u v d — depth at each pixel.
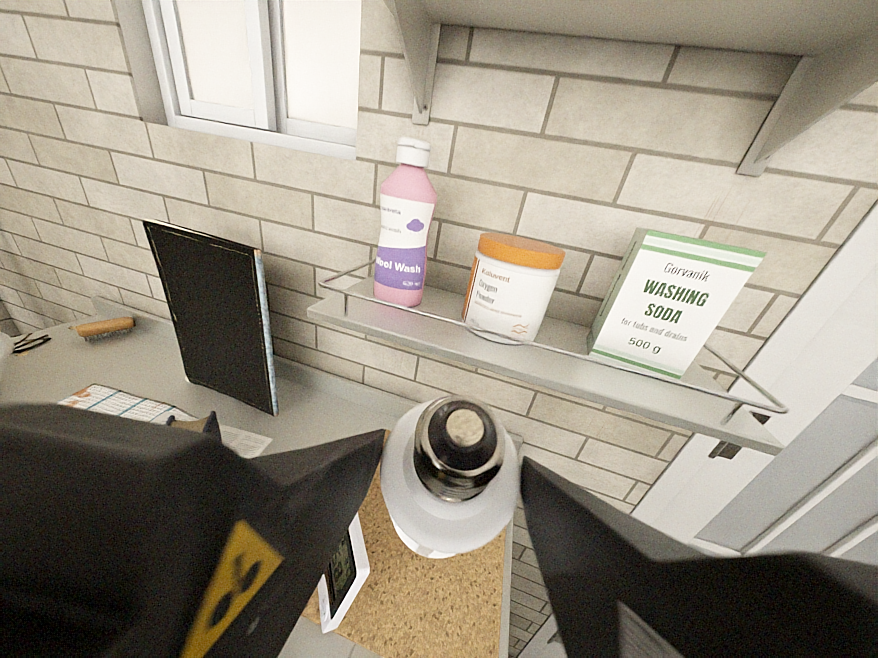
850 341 0.377
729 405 0.311
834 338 0.381
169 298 0.535
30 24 0.505
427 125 0.401
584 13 0.286
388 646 0.317
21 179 0.666
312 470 0.058
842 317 0.370
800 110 0.285
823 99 0.264
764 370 0.407
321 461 0.063
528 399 0.535
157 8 0.489
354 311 0.360
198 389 0.601
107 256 0.692
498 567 0.402
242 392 0.574
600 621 0.055
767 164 0.327
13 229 0.749
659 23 0.280
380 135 0.424
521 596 0.789
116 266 0.698
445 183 0.426
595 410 0.507
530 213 0.412
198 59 0.516
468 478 0.071
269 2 0.475
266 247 0.557
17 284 0.848
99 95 0.524
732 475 0.495
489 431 0.076
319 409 0.608
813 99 0.274
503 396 0.547
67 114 0.559
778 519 0.515
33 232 0.732
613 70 0.331
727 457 0.482
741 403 0.262
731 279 0.280
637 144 0.350
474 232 0.442
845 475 0.446
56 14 0.484
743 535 0.573
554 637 0.813
